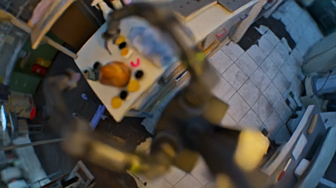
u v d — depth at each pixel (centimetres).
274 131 159.9
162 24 31.5
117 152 32.6
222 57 160.5
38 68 137.9
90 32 144.2
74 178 136.6
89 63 71.1
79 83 161.8
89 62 71.1
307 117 83.1
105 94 71.0
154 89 97.8
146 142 161.0
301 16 159.3
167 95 144.8
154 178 41.9
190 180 160.5
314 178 60.1
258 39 160.6
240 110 160.3
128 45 71.0
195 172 160.5
